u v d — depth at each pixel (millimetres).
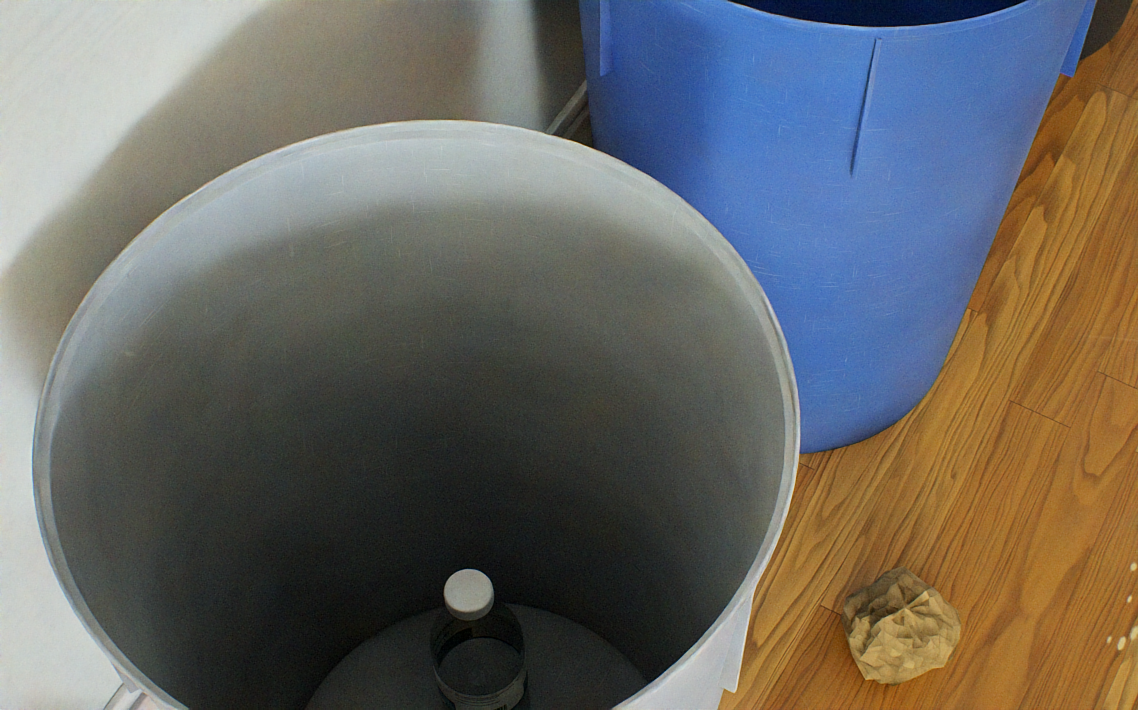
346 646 1266
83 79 840
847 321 1195
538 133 879
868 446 1376
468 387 1070
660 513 1075
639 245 899
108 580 845
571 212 912
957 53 953
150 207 948
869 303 1179
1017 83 1013
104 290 834
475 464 1142
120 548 882
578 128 1472
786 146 1026
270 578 1119
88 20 822
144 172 927
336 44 1059
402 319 1009
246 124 1003
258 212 894
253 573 1094
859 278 1147
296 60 1023
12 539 961
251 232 902
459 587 1078
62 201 869
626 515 1118
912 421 1389
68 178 865
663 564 1114
